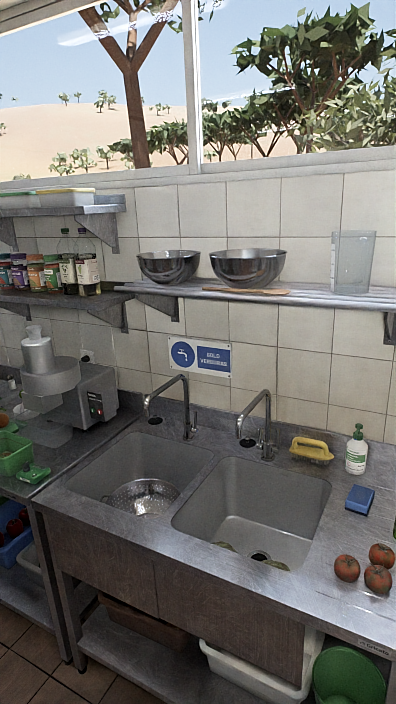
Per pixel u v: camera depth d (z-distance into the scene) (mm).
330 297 1234
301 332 1543
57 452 1718
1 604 2092
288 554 1532
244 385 1734
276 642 1116
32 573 1926
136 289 1487
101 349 2059
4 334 2387
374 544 1136
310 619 1009
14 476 1576
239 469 1650
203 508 1529
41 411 1720
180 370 1868
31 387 1701
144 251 1754
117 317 1877
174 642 1612
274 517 1637
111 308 1834
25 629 1963
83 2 1640
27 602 1879
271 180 1419
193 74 1531
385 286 1329
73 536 1413
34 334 1676
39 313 2189
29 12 1767
